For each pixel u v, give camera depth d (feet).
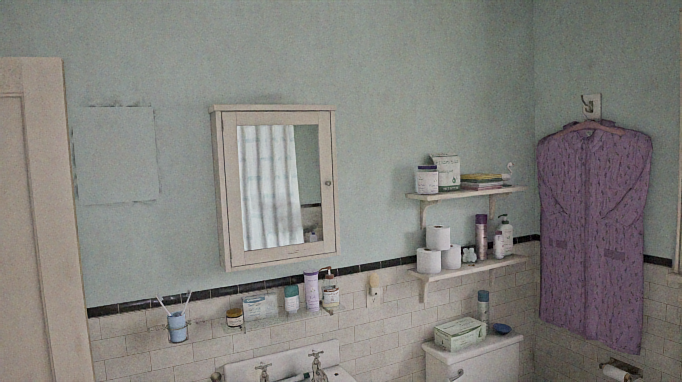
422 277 6.358
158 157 5.076
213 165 5.318
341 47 5.995
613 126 6.235
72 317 4.091
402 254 6.662
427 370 6.823
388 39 6.308
